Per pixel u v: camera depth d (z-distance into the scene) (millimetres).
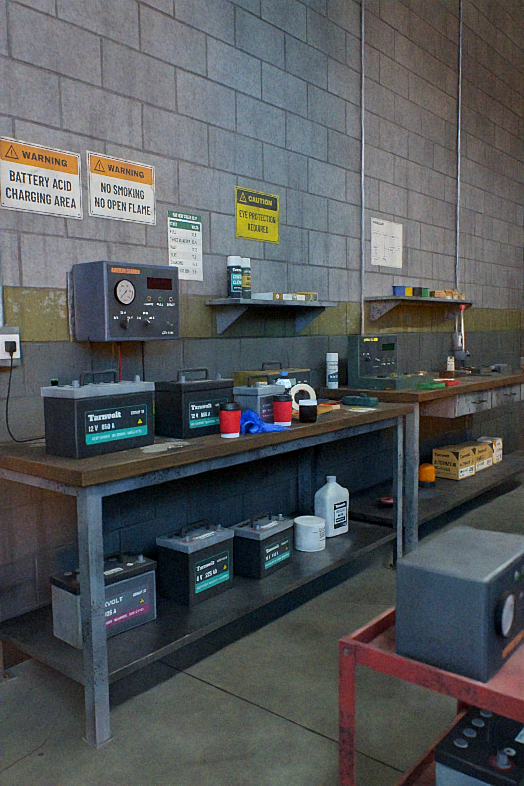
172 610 2470
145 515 2930
